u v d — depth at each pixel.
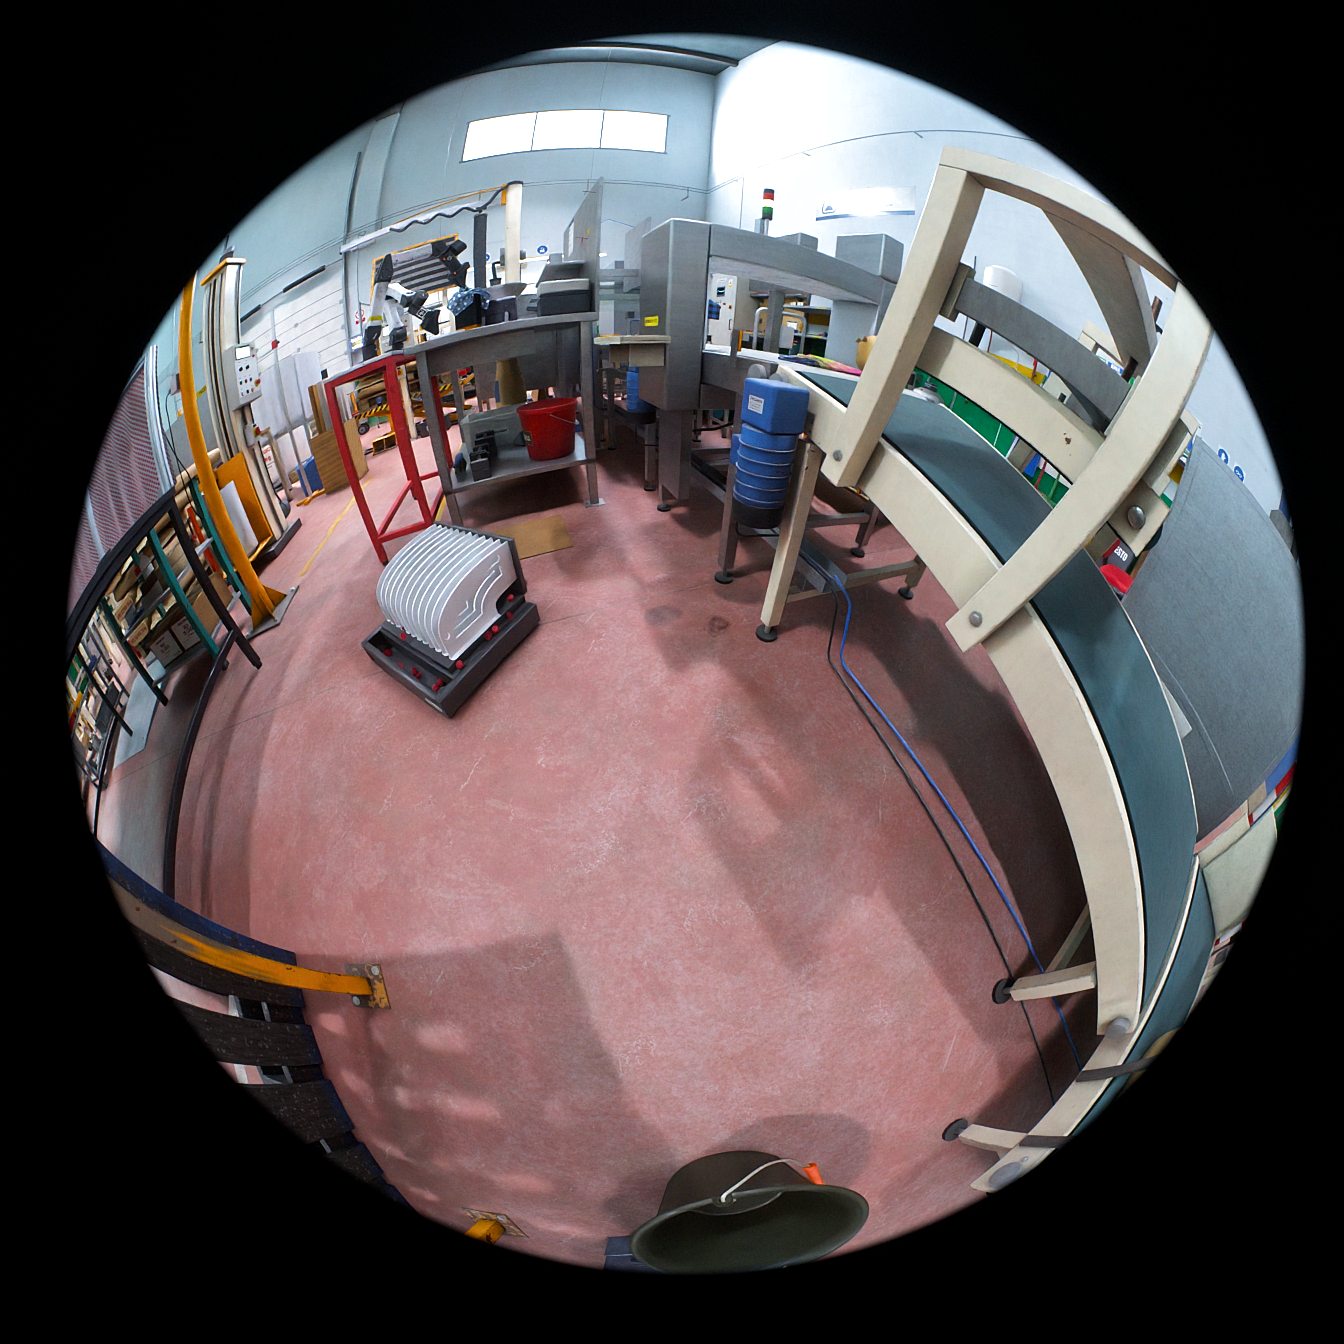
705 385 0.945
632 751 0.808
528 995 0.443
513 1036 0.379
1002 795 0.720
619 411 2.168
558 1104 0.291
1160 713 0.349
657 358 0.842
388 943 0.442
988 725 0.873
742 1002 0.464
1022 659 0.386
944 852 0.640
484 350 1.071
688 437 1.083
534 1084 0.314
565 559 1.298
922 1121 0.201
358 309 2.764
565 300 0.933
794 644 1.057
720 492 1.234
